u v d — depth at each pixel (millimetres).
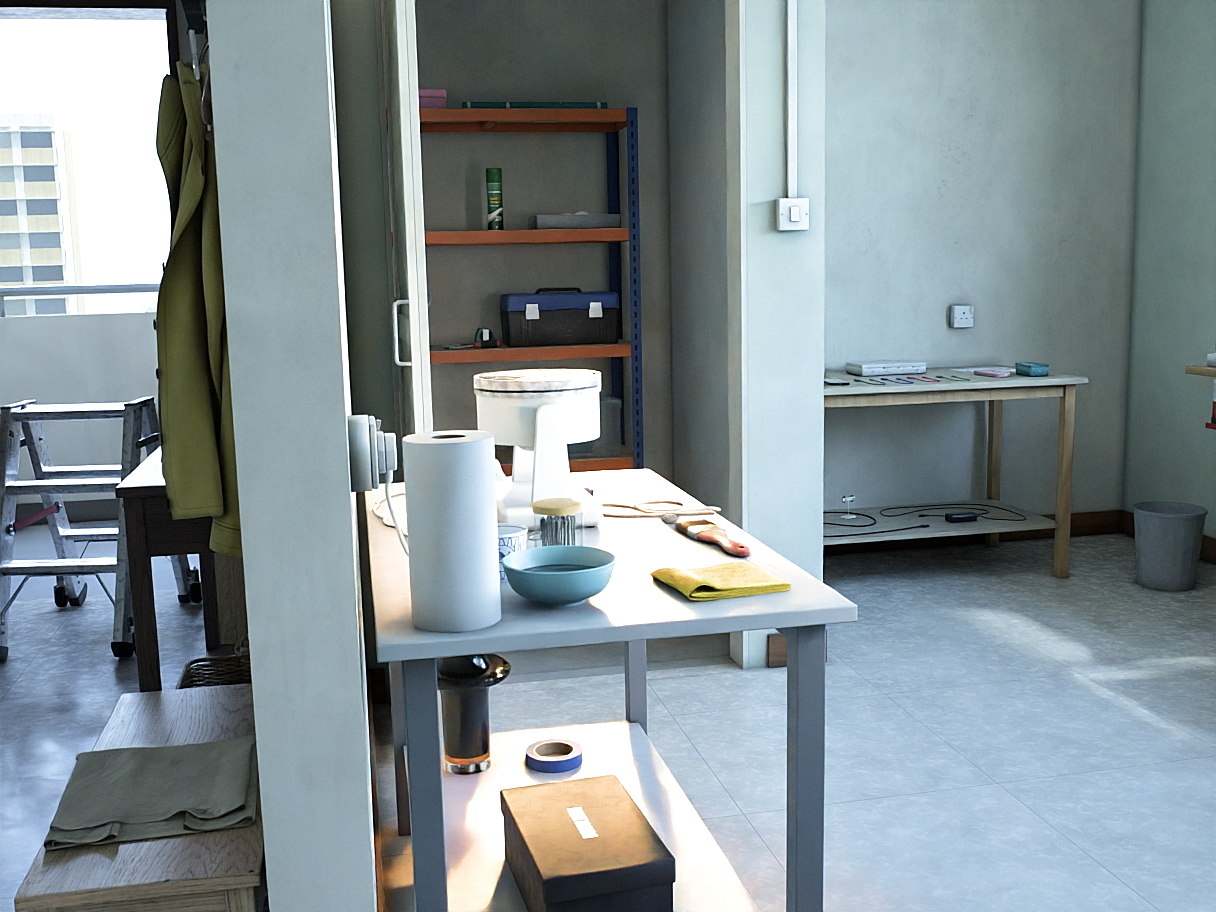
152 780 1721
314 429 1331
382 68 3073
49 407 3944
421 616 1465
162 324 1914
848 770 2808
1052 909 2183
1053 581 4397
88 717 3247
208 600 3156
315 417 1329
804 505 3491
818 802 1595
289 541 1343
